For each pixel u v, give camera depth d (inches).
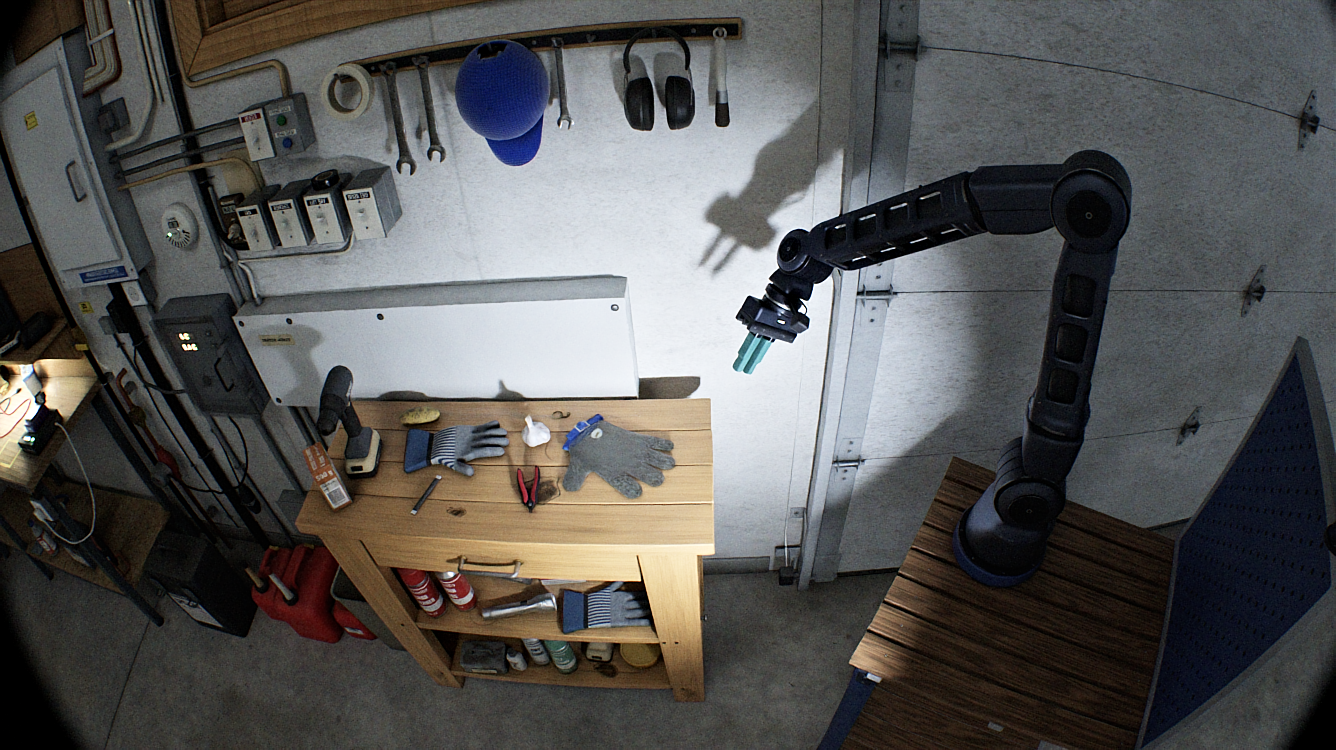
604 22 42.85
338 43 42.64
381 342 56.43
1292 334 55.80
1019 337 56.72
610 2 41.94
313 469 46.44
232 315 57.41
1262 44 36.16
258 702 64.31
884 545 76.80
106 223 46.34
